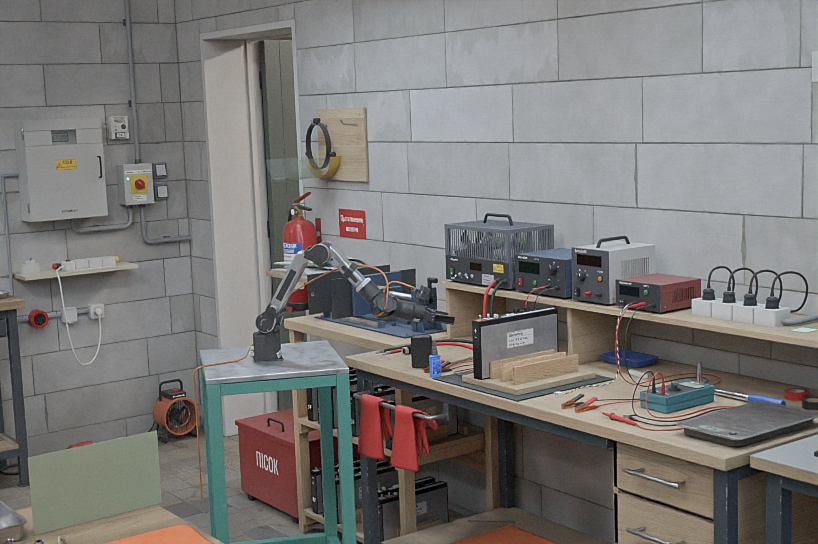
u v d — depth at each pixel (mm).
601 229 3864
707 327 3191
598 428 2991
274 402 6383
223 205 6104
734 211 3428
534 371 3379
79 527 2561
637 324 3784
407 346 4014
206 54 5976
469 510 4605
